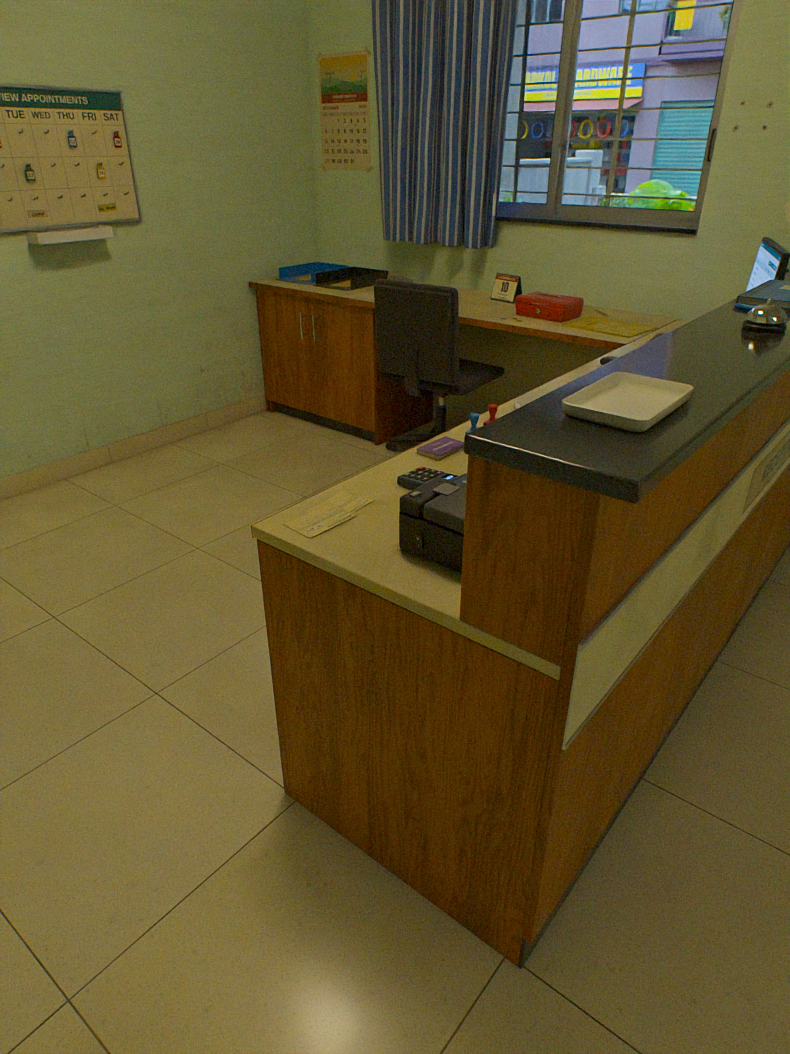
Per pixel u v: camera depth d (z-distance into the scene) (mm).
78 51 2877
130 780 1785
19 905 1492
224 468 3500
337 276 3859
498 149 3188
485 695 1141
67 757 1852
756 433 1520
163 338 3581
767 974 1367
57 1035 1275
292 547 1331
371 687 1338
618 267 3126
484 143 3172
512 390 3676
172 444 3779
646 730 1572
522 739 1124
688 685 1839
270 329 3926
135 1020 1296
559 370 3462
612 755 1374
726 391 1114
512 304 3300
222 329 3846
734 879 1544
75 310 3188
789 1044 1261
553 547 944
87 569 2670
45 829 1657
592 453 892
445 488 1268
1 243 2870
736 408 1077
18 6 2670
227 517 3040
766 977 1363
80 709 2009
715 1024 1290
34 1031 1281
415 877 1498
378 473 1610
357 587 1250
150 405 3640
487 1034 1276
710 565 1537
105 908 1486
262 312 3916
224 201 3615
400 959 1393
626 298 3155
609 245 3115
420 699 1255
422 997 1331
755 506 1770
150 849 1610
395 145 3402
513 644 1059
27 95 2770
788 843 1623
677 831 1652
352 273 3942
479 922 1405
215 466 3523
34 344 3093
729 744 1891
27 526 2970
